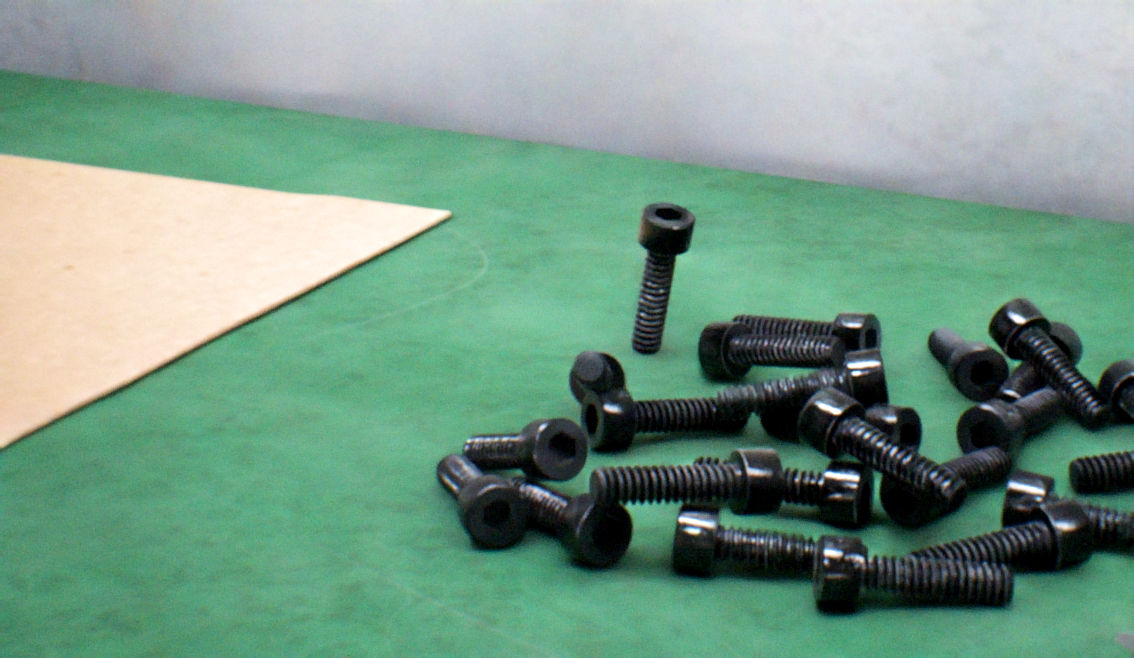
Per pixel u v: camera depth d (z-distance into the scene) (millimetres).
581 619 312
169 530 335
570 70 554
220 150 520
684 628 310
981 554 323
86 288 425
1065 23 508
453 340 410
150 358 394
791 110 535
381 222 466
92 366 389
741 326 394
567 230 471
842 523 339
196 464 357
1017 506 335
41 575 320
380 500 346
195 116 547
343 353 403
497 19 559
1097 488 353
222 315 415
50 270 434
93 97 561
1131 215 509
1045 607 318
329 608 313
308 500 345
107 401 380
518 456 340
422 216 472
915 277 448
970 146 520
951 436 374
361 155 519
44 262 438
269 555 328
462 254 455
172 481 351
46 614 309
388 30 570
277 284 431
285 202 474
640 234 398
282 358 400
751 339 391
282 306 425
